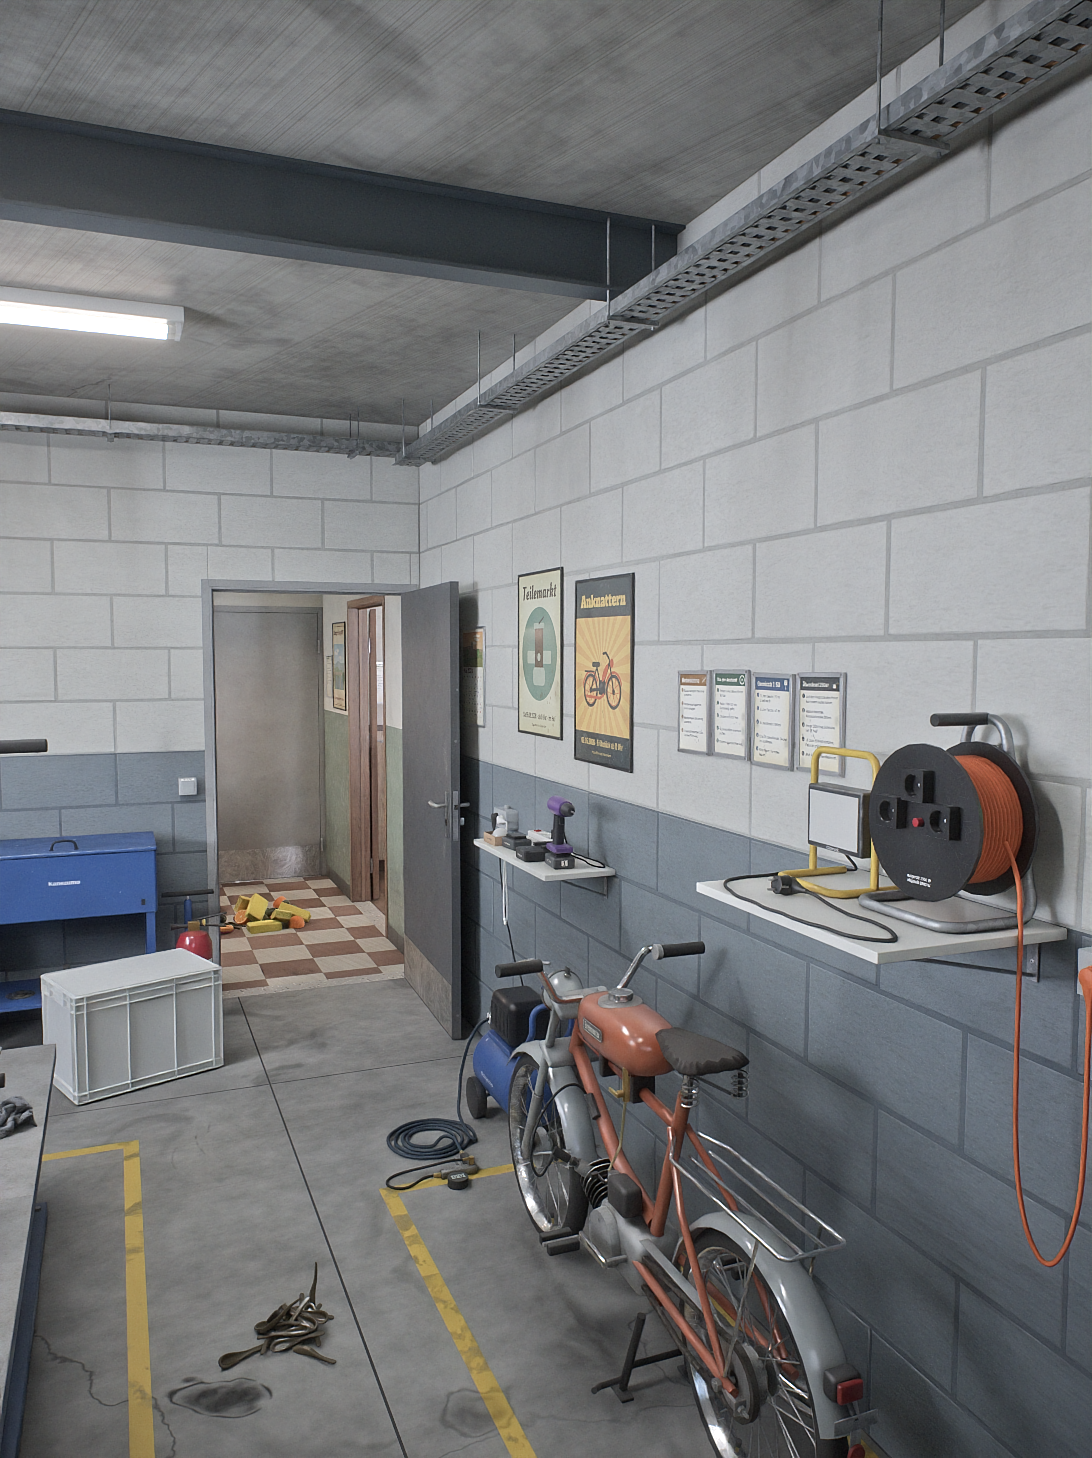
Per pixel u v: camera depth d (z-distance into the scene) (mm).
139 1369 2560
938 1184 2121
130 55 2108
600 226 2895
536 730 4062
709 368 2845
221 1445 2314
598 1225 2574
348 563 5426
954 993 2066
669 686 3095
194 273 3311
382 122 2373
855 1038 2350
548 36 2043
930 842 1860
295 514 5312
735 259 2467
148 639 5094
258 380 4599
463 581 4881
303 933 6579
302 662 8127
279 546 5295
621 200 2780
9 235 3011
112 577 5018
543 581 3957
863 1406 2355
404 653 5467
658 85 2219
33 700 4927
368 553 5461
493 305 3614
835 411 2360
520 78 2192
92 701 5021
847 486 2326
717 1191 2920
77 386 4701
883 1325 2287
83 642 4990
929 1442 2163
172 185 2491
